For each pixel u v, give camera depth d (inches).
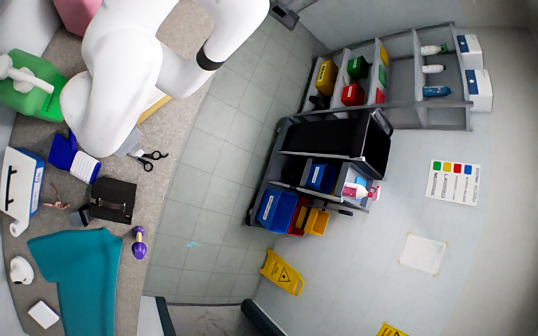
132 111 7.31
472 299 21.30
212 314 68.43
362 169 48.97
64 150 14.75
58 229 15.40
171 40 21.22
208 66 11.09
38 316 10.15
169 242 57.41
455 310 23.71
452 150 38.27
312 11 67.62
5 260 8.64
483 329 14.15
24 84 6.22
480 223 27.07
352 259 53.63
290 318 61.18
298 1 64.47
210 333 68.55
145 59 5.82
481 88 25.47
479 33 28.73
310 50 82.03
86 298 16.79
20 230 10.36
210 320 68.10
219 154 64.31
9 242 9.79
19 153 9.79
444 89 36.31
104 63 4.99
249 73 66.63
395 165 52.46
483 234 25.49
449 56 40.78
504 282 15.49
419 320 30.08
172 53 12.21
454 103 30.42
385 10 50.90
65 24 10.92
